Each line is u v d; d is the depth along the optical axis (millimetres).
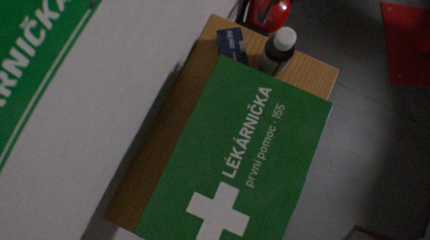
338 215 1578
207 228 385
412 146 1675
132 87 341
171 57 430
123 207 466
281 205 395
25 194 224
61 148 250
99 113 290
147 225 382
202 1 452
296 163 407
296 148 412
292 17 1801
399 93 1737
